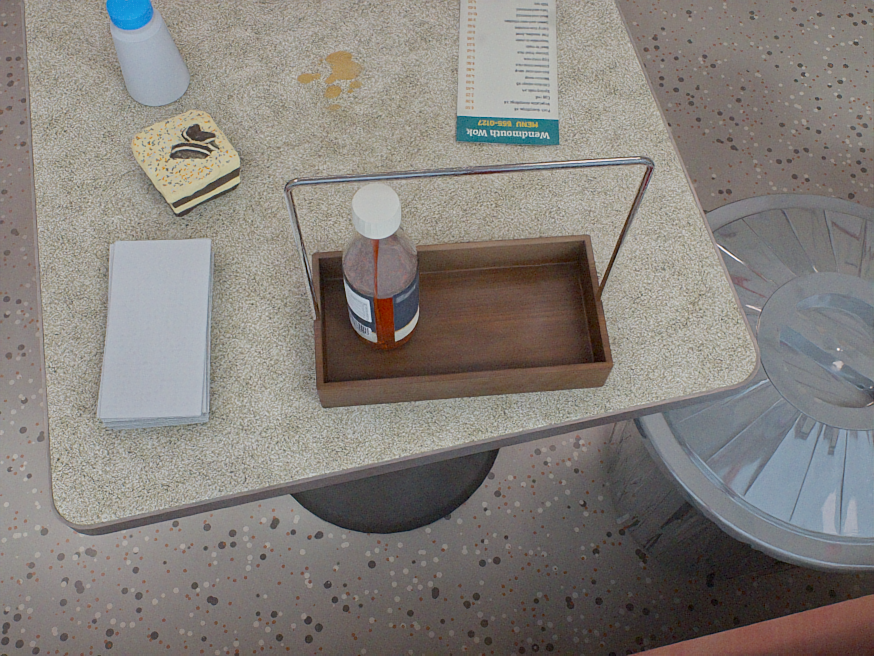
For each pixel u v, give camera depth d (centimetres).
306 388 78.4
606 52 94.2
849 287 106.9
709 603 143.6
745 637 89.0
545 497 150.2
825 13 194.5
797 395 101.2
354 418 77.4
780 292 106.3
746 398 101.9
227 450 76.0
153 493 74.4
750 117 182.9
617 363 79.9
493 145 89.2
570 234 85.2
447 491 148.5
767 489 99.4
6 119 179.5
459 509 149.1
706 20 193.1
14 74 184.1
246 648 139.7
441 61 93.4
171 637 140.1
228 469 75.3
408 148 88.9
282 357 79.5
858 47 190.8
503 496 150.1
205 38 94.1
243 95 91.1
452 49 94.0
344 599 142.9
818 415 100.1
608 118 90.8
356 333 78.9
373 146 88.9
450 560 145.7
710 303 82.5
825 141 180.8
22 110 180.4
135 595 142.6
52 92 90.9
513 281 82.4
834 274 107.4
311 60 93.1
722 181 176.4
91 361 79.1
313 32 94.6
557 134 89.5
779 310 105.5
